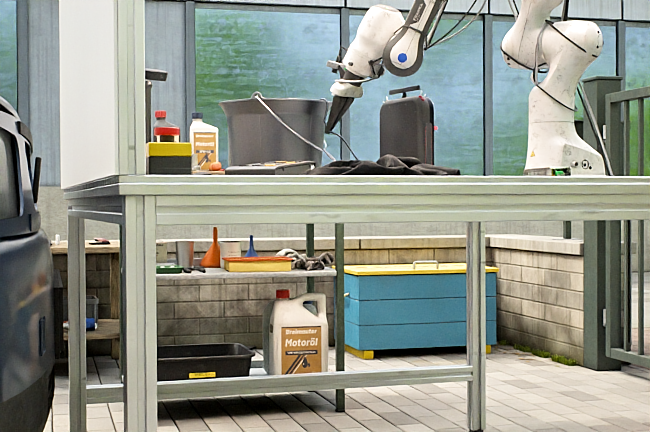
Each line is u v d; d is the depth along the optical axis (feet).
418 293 16.269
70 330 9.544
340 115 8.975
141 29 5.064
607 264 14.675
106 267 16.643
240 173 6.766
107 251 14.288
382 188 5.445
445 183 5.555
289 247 17.354
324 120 9.033
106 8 5.336
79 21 7.183
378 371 10.465
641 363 13.859
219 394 9.964
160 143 5.380
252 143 8.941
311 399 12.850
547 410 12.147
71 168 8.172
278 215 5.315
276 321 11.996
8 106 5.552
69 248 9.531
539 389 13.469
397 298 16.180
